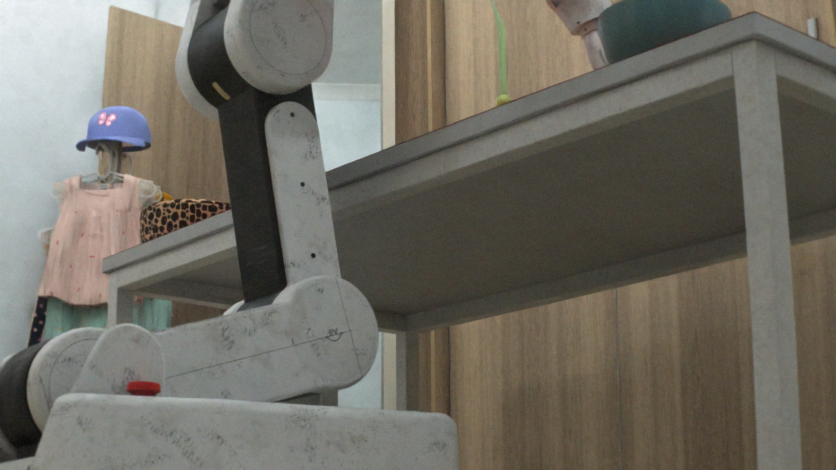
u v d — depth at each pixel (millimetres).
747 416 2671
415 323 3086
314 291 1949
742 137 1594
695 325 2810
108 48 4043
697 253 2515
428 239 2482
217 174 4244
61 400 1662
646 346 2904
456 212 2316
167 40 4198
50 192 3654
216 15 2062
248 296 2047
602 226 2405
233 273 2721
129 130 3712
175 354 1807
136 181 3652
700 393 2772
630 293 2962
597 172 2108
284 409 1727
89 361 1708
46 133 3955
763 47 1606
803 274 2617
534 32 3367
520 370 3236
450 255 2594
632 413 2905
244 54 1972
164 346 1800
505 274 2743
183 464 1649
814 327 2579
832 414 2516
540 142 1857
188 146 4186
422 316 3071
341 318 1966
